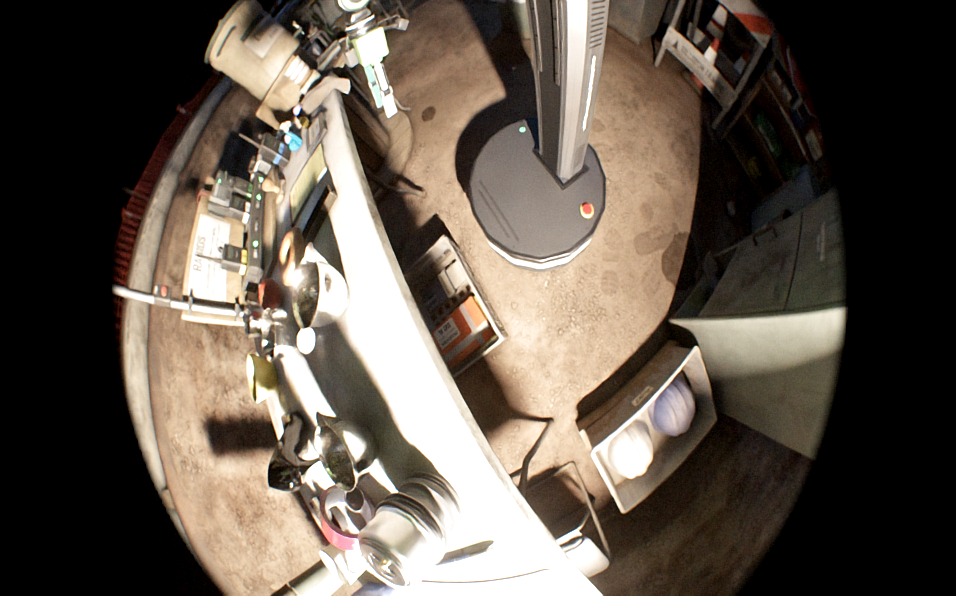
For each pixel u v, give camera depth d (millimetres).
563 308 893
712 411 431
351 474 209
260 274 371
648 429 623
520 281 956
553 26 243
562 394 849
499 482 205
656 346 748
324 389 284
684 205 753
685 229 746
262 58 306
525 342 921
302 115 385
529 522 188
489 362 953
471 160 1096
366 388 258
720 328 379
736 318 298
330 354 285
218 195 322
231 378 504
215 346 473
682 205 757
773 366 143
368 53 268
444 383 241
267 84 412
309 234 311
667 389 580
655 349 748
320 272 219
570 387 843
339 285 250
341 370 275
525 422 875
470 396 957
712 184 688
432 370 240
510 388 914
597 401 800
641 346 772
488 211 756
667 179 792
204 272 263
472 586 173
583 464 771
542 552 167
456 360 917
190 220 412
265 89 423
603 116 920
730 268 445
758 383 203
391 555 103
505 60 1136
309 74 497
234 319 347
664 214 789
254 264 346
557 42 266
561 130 483
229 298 347
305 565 280
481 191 772
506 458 874
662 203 796
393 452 237
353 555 203
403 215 1175
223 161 722
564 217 681
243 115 977
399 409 241
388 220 1204
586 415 800
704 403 486
